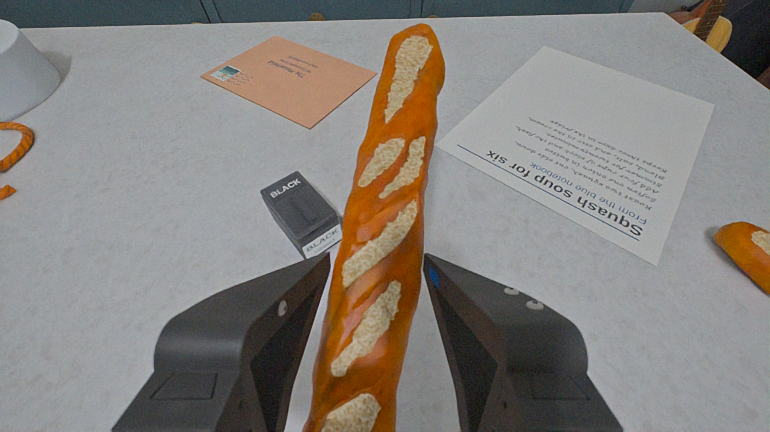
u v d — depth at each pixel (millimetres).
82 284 227
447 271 114
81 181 285
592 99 363
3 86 319
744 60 1173
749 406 186
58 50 419
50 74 364
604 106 355
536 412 61
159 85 374
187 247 246
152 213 265
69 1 603
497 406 74
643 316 217
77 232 253
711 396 189
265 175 291
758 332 212
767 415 184
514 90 372
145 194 277
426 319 215
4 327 209
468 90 373
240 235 253
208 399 62
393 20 480
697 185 288
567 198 276
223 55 415
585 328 212
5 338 205
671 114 348
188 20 648
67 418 180
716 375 196
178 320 70
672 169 298
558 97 364
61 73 387
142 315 215
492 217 265
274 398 94
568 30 466
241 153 308
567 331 71
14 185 281
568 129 331
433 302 129
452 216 266
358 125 334
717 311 220
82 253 242
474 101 361
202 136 322
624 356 202
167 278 231
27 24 628
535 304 81
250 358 71
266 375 97
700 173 297
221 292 87
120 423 57
